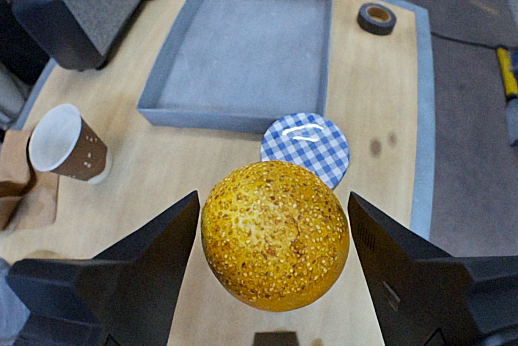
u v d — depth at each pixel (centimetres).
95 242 24.2
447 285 6.3
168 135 27.6
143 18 31.3
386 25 31.9
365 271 11.2
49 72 28.0
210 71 29.4
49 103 27.0
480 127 117.3
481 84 124.7
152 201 25.9
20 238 22.9
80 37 21.4
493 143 116.2
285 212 11.1
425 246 8.5
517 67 117.9
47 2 15.0
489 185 110.5
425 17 36.0
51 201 23.9
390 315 9.3
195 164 27.1
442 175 108.7
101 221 24.8
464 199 107.4
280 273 10.8
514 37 143.3
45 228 23.7
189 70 29.2
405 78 32.3
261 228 10.7
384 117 30.5
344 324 25.1
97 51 25.0
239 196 11.2
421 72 32.8
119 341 5.9
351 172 28.5
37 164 18.0
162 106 27.8
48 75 27.9
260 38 31.1
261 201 11.0
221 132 28.2
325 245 11.4
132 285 6.8
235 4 32.4
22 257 22.5
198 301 24.3
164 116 25.0
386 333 9.6
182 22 28.6
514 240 106.0
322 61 30.6
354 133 29.6
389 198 28.3
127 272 6.6
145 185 26.1
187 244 10.8
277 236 10.8
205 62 29.6
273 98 29.2
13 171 23.6
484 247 103.6
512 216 108.5
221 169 27.3
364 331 25.1
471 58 128.9
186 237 10.7
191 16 30.4
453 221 104.6
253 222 10.7
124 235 24.8
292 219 11.1
